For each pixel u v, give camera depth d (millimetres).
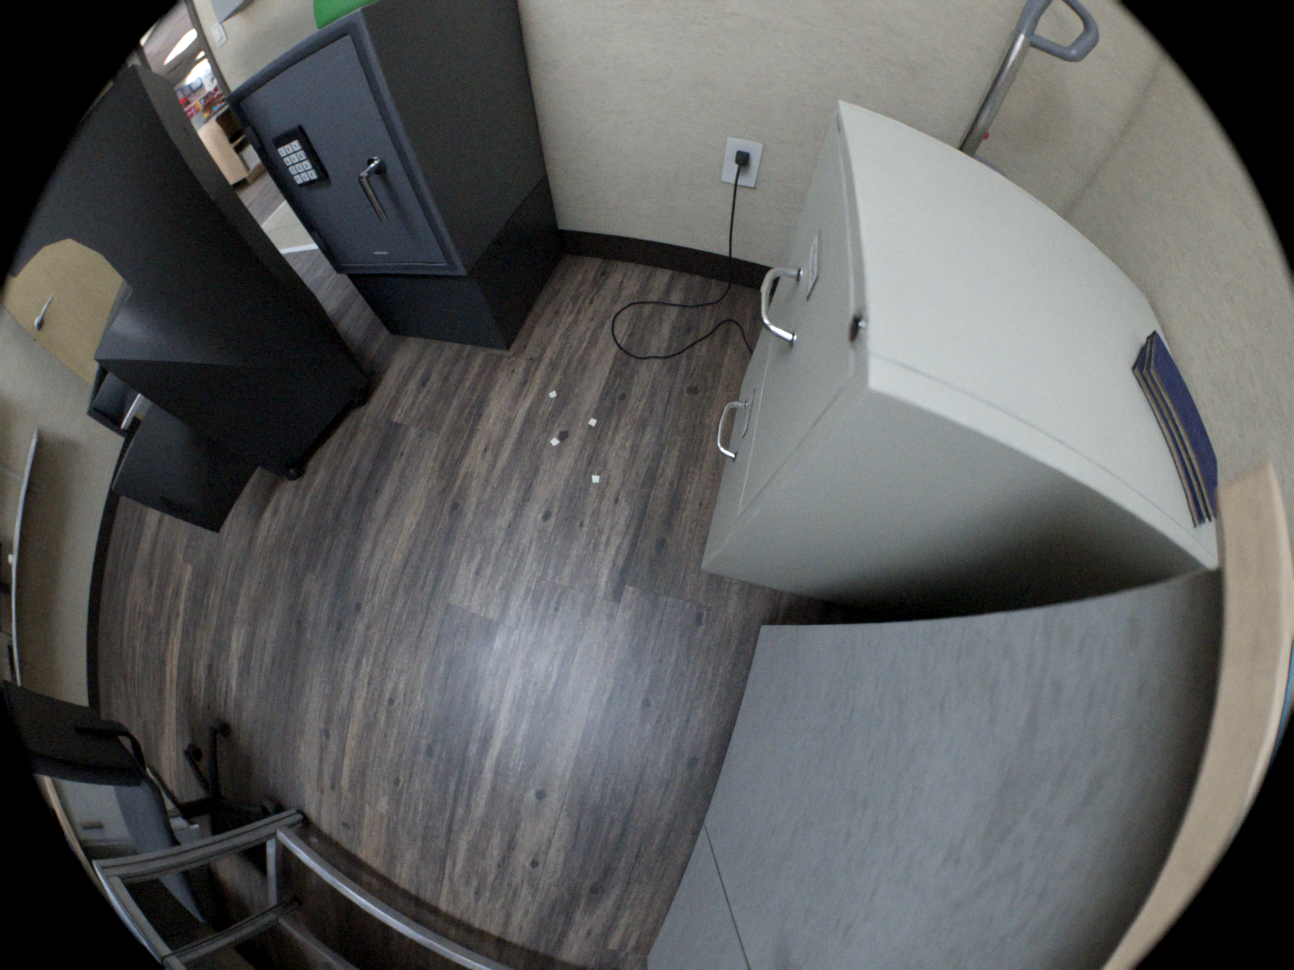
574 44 500
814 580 655
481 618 822
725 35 440
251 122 287
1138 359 211
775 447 390
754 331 1048
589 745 745
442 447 943
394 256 695
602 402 977
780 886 274
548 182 882
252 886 463
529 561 862
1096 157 271
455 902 592
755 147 675
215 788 514
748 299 1085
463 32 350
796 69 472
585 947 567
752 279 1063
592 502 902
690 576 855
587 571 857
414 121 401
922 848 151
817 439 254
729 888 372
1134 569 227
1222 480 146
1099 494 168
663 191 860
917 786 189
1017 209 270
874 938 130
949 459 212
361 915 528
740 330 1048
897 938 115
